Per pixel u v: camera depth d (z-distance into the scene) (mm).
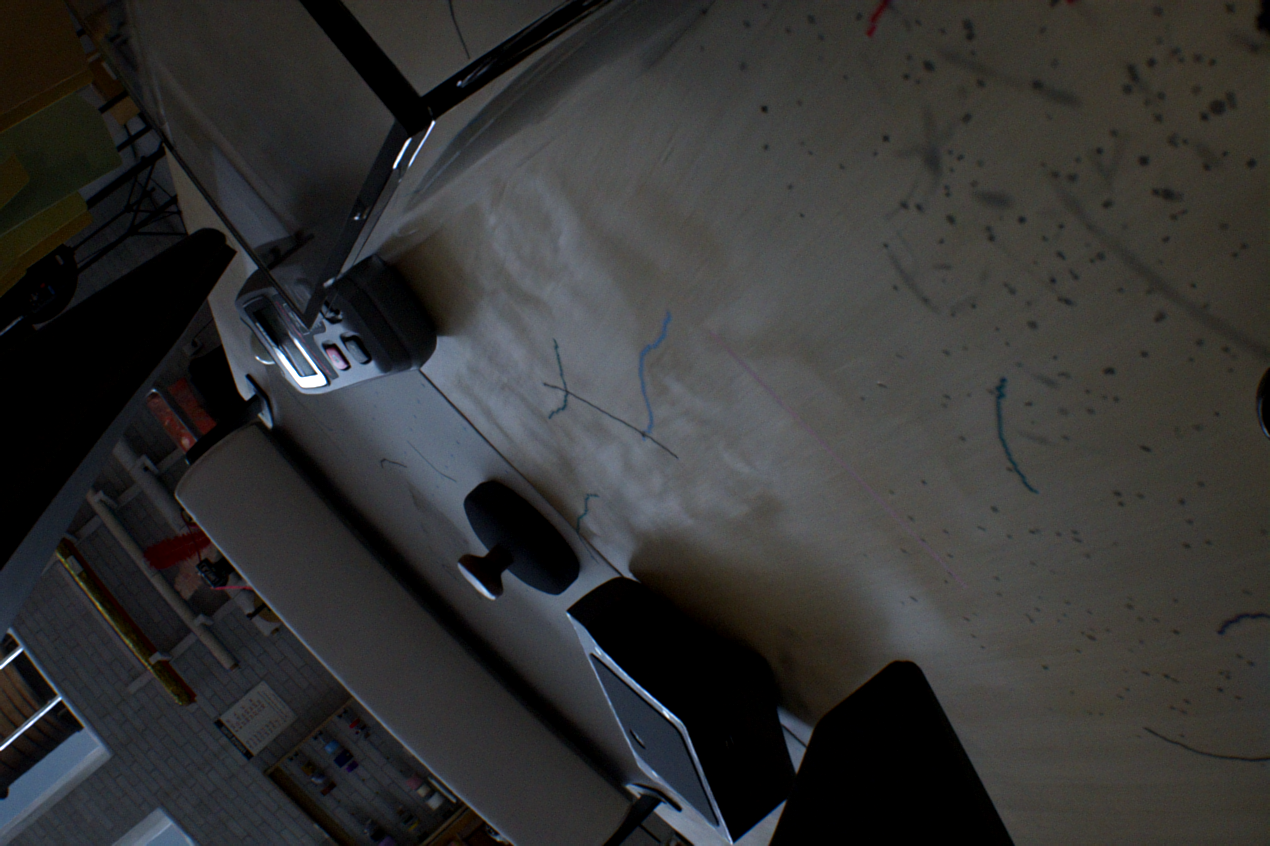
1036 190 128
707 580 315
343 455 679
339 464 722
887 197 151
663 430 265
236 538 730
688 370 234
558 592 411
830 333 184
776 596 283
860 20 133
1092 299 131
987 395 161
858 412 193
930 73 130
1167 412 131
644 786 747
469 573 404
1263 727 149
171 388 5225
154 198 5934
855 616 253
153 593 5037
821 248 171
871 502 211
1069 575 172
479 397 362
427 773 4973
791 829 79
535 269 260
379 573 748
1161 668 166
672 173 190
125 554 5089
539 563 397
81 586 4640
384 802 4836
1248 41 90
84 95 5269
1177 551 145
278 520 733
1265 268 104
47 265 5130
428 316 347
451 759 692
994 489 175
